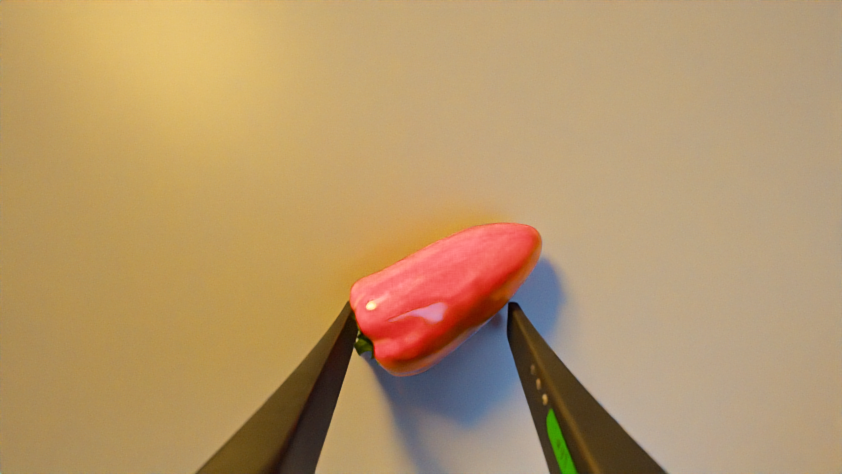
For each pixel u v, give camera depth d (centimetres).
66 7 19.5
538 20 19.6
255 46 19.2
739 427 16.1
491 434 16.0
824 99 18.9
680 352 16.7
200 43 19.2
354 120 18.5
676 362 16.6
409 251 17.4
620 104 18.7
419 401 16.2
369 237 17.5
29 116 18.4
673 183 18.0
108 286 17.0
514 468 15.8
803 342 16.8
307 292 17.0
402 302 13.0
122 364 16.4
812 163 18.3
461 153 18.2
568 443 8.7
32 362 16.4
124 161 18.0
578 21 19.6
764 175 18.1
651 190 18.0
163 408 16.1
